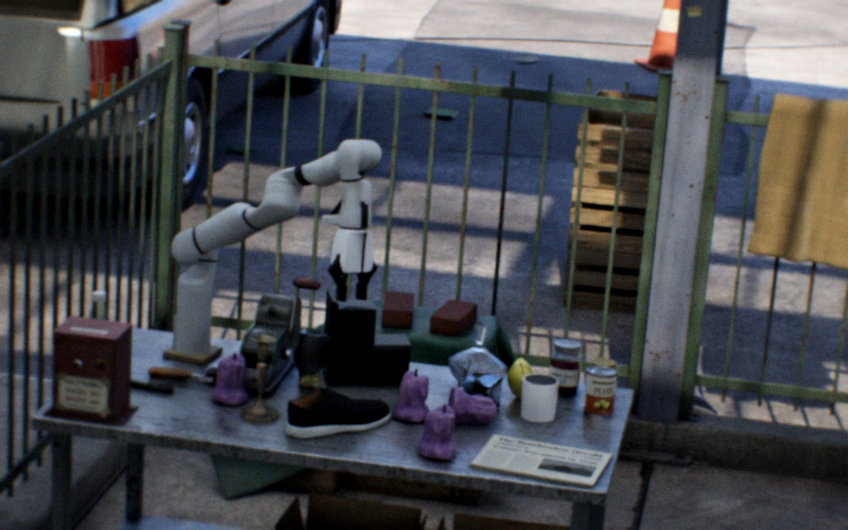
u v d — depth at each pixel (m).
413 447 5.215
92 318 5.281
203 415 5.315
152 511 6.669
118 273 7.016
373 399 5.517
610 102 7.198
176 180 7.504
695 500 7.084
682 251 7.228
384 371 5.604
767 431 7.384
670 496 7.103
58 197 6.305
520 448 5.236
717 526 6.885
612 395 5.511
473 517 5.516
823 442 7.330
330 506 5.577
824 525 6.951
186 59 7.397
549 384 5.423
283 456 5.135
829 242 7.174
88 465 6.653
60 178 6.292
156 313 7.556
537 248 7.385
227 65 7.379
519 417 5.468
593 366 5.544
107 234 6.850
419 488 6.919
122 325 5.246
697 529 6.851
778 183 7.146
